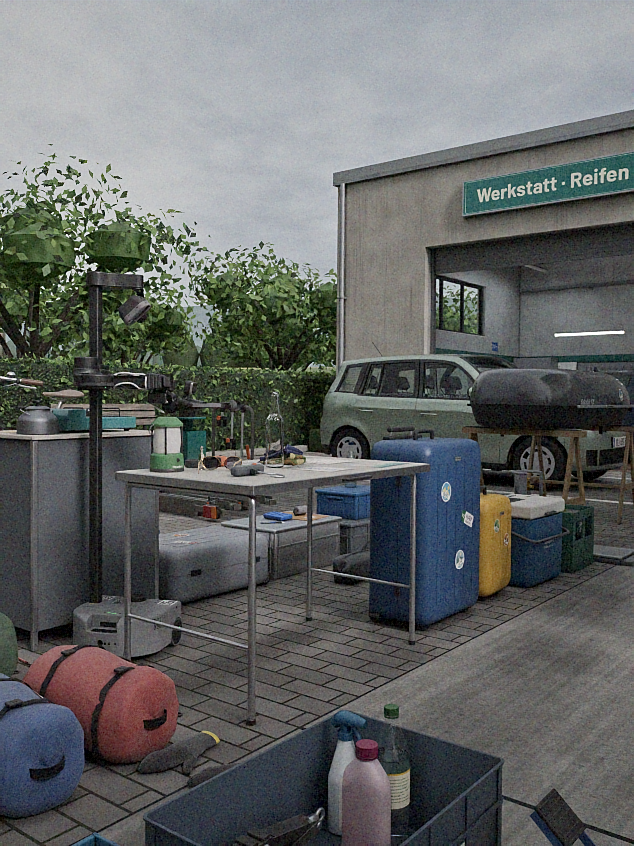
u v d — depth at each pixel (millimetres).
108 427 3244
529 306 18547
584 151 10715
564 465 8032
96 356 2963
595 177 10531
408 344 12470
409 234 12425
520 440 8477
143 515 3319
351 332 13145
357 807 1591
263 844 1516
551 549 4102
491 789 1556
